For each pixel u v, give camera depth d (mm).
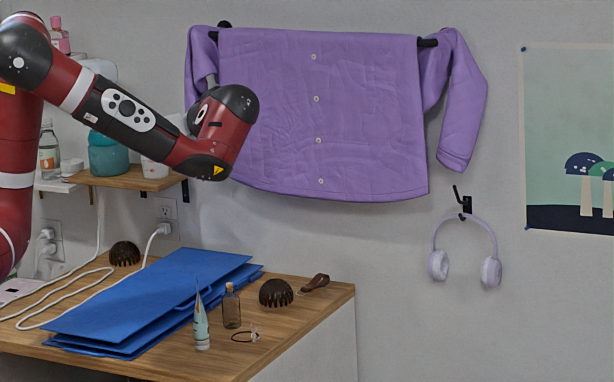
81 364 2581
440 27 2624
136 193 3142
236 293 2867
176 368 2485
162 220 3120
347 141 2705
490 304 2752
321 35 2666
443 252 2738
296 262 2968
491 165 2657
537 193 2624
